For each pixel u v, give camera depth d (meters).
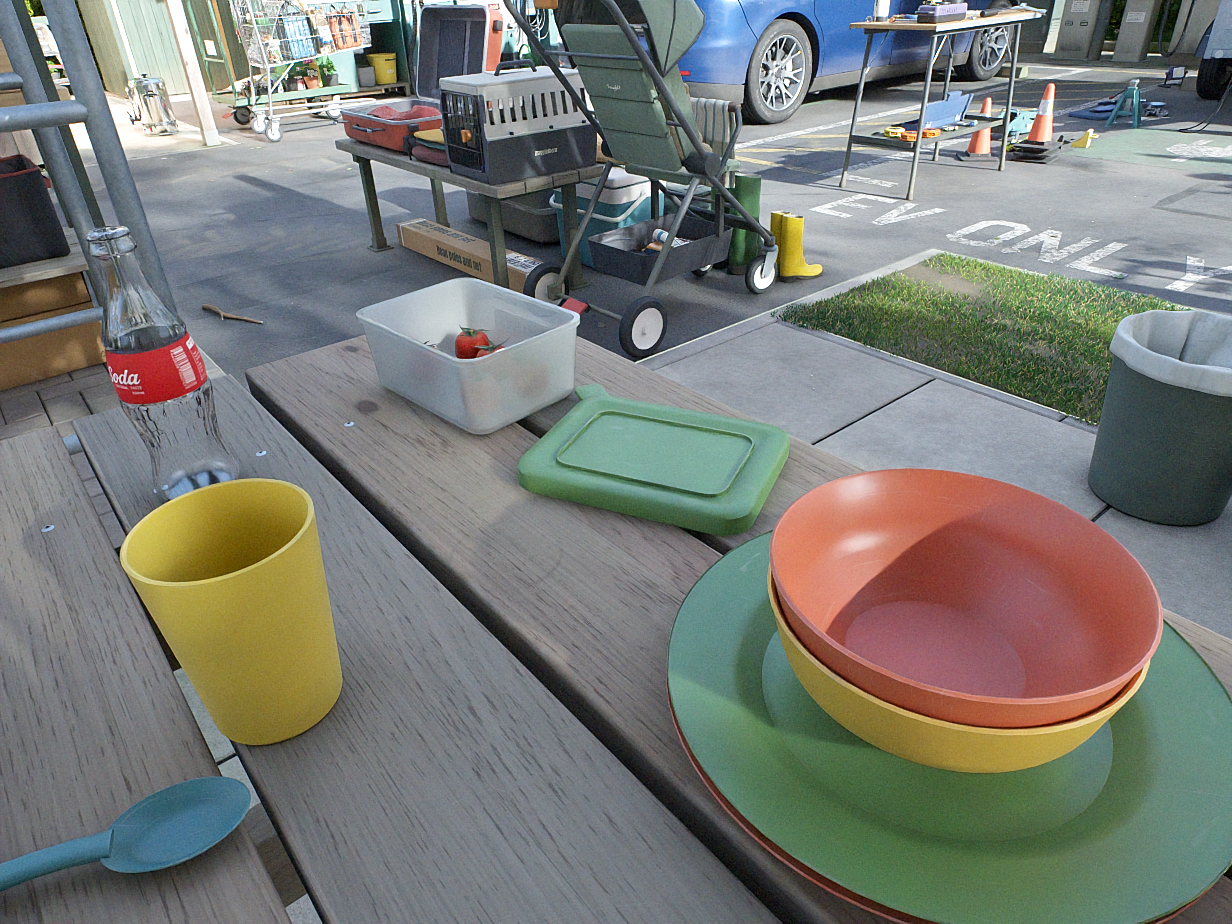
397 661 0.403
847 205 3.932
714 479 0.513
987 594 0.372
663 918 0.289
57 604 0.450
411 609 0.435
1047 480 1.848
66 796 0.343
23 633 0.431
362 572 0.464
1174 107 5.883
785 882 0.300
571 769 0.345
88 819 0.333
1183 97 6.239
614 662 0.397
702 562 0.460
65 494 0.548
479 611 0.454
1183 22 7.703
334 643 0.373
